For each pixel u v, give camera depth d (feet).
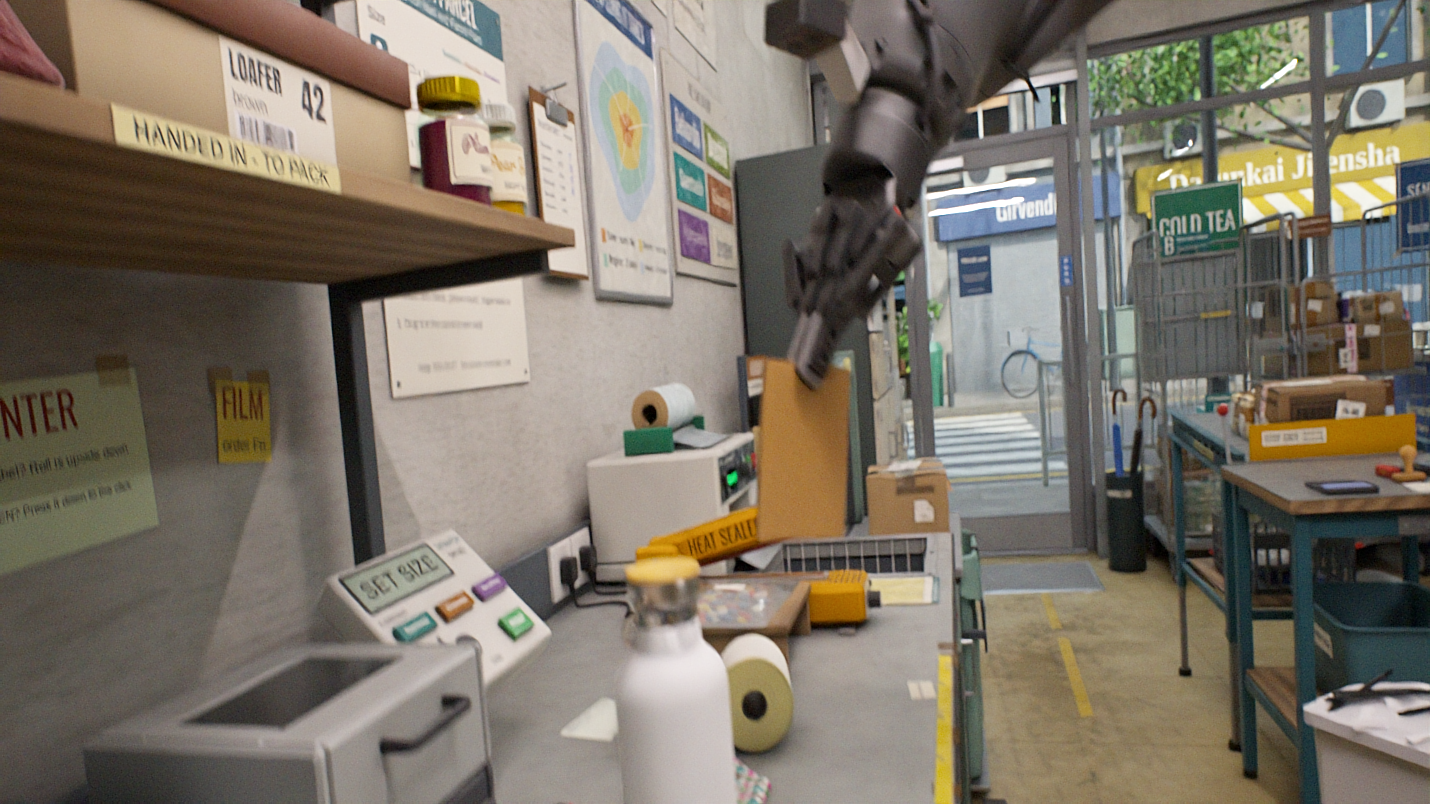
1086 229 16.648
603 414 6.414
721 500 5.478
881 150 1.910
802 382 1.923
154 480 2.772
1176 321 16.435
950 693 3.423
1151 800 8.483
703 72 9.717
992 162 17.656
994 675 11.956
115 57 1.641
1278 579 9.416
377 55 2.421
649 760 1.651
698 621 1.727
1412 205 15.672
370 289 3.368
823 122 17.959
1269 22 16.064
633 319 7.134
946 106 1.959
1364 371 13.990
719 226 9.893
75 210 1.809
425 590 3.082
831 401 1.974
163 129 1.509
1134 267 16.646
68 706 2.469
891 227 1.821
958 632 6.936
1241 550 8.528
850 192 2.010
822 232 1.997
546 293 5.602
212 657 2.951
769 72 13.627
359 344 3.447
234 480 3.083
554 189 5.616
